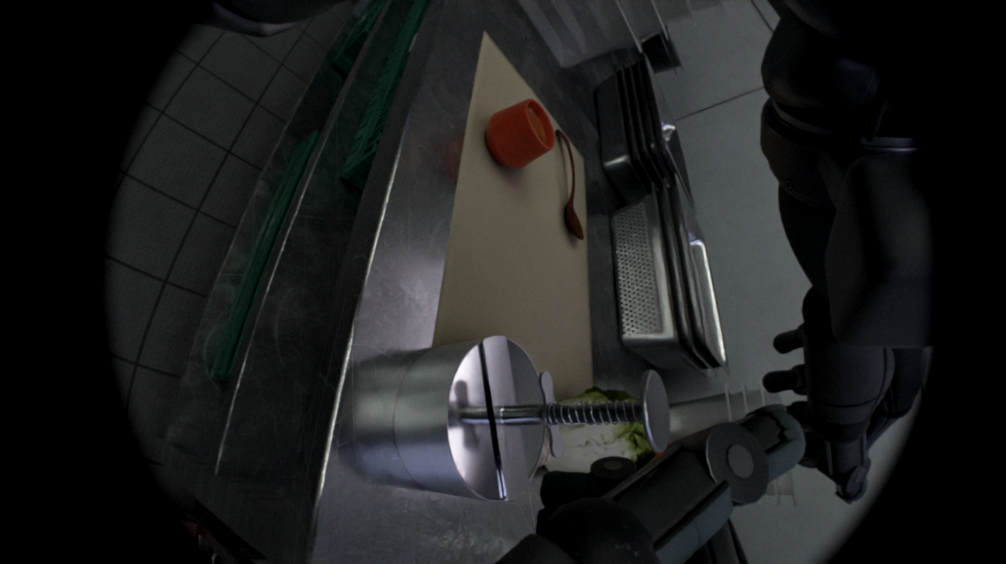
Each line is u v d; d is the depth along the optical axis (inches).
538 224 18.30
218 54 35.85
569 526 2.68
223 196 34.83
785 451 3.51
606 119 31.24
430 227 11.95
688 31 46.48
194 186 32.54
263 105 40.02
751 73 38.26
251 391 16.00
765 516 23.64
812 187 4.12
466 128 14.91
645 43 35.96
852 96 3.01
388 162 11.54
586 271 22.14
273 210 30.93
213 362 25.95
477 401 9.20
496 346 10.12
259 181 31.89
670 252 23.79
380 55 27.75
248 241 30.11
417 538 8.91
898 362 4.59
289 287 18.66
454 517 10.06
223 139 35.60
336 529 7.34
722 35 42.74
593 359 20.18
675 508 2.92
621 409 7.90
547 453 12.65
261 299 17.51
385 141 12.47
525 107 14.49
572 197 21.57
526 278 16.20
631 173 29.27
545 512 5.44
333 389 8.31
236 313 25.65
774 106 4.35
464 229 13.37
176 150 31.38
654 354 24.88
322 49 48.48
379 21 28.74
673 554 2.64
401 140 11.74
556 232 19.84
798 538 21.73
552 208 20.10
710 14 45.29
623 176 29.80
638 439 13.88
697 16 46.57
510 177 17.02
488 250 14.31
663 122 37.86
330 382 8.51
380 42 28.02
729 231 33.55
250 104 38.67
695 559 3.07
